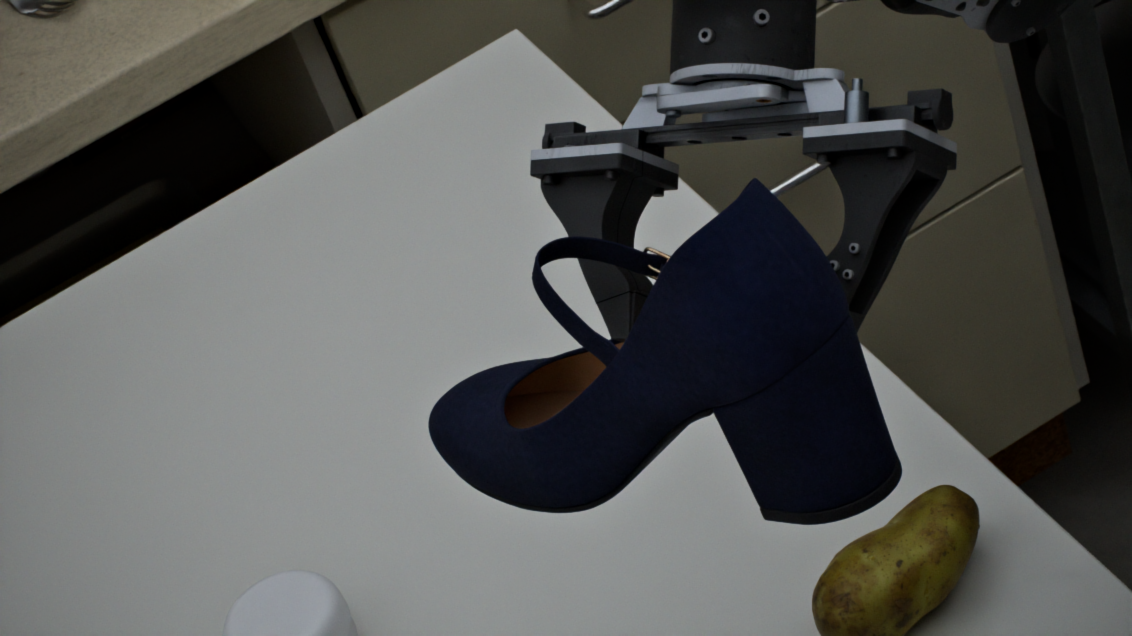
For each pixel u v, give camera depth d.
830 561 1.432
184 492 1.618
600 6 1.937
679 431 1.053
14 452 1.690
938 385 2.334
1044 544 1.398
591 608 1.457
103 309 1.768
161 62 1.815
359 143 1.818
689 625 1.428
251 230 1.784
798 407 1.000
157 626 1.542
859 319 1.051
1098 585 1.369
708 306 0.989
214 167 2.372
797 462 1.014
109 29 1.846
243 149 2.379
